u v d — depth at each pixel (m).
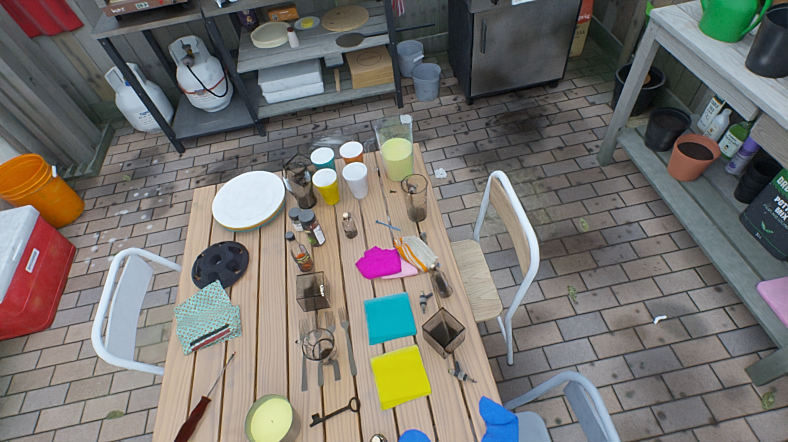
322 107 2.960
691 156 1.872
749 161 1.867
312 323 1.141
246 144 2.802
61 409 1.828
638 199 2.172
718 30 1.498
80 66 2.845
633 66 1.890
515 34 2.381
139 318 2.067
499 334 1.817
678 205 1.861
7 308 1.886
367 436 0.954
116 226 2.470
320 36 2.580
